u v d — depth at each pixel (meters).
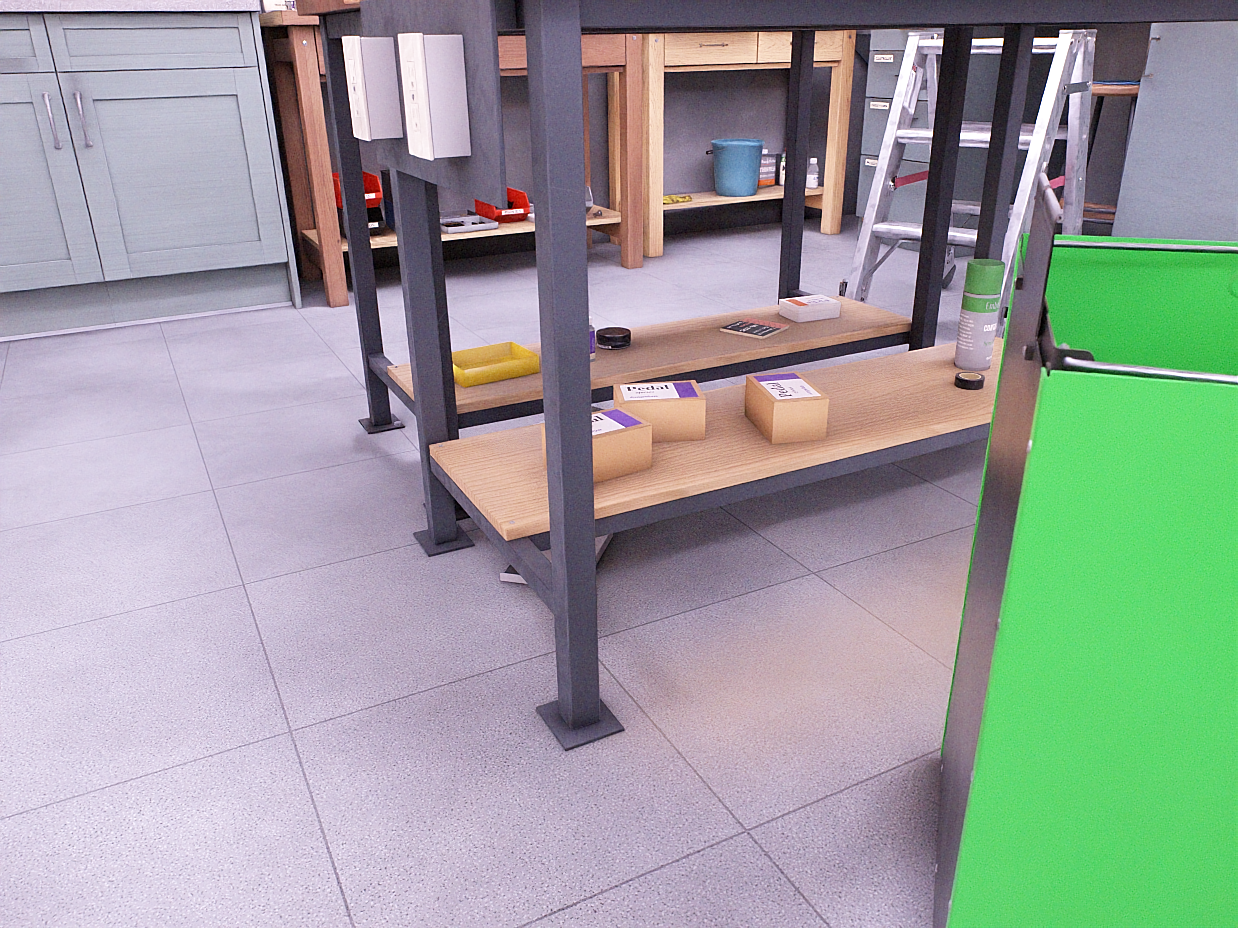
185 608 1.451
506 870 0.983
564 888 0.961
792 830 1.026
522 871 0.981
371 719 1.206
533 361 1.837
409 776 1.111
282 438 2.073
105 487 1.856
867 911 0.930
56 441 2.078
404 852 1.007
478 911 0.937
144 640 1.375
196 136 2.790
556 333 0.969
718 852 1.000
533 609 1.433
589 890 0.958
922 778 1.094
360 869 0.987
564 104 0.889
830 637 1.354
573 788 1.089
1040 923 0.668
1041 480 0.548
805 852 0.998
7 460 1.986
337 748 1.157
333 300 3.086
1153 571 0.547
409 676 1.286
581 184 0.924
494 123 0.918
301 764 1.133
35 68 2.555
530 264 3.645
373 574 1.535
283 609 1.444
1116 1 1.164
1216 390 0.500
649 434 1.411
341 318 2.972
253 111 2.827
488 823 1.042
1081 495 0.544
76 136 2.650
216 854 1.009
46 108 2.566
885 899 0.942
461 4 0.932
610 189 3.901
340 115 1.854
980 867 0.666
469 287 3.320
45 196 2.674
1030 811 0.635
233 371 2.505
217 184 2.860
